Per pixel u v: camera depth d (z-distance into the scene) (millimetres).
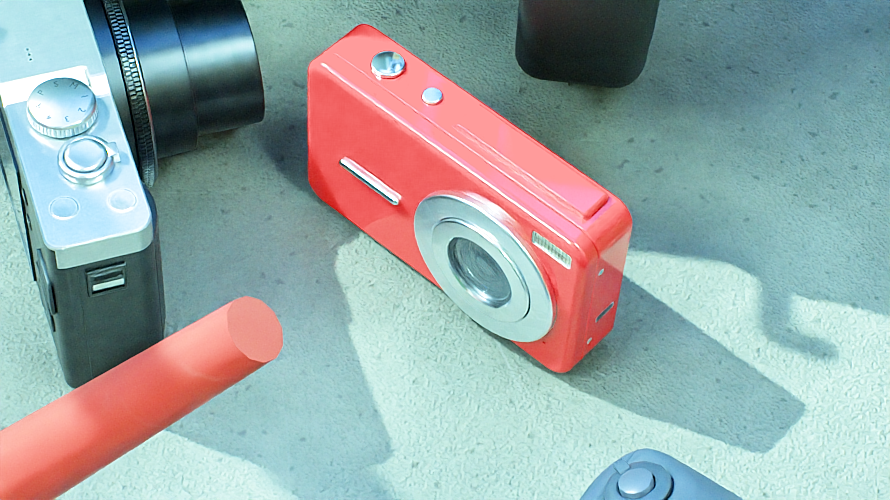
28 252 633
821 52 703
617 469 533
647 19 601
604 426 622
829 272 655
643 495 525
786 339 641
